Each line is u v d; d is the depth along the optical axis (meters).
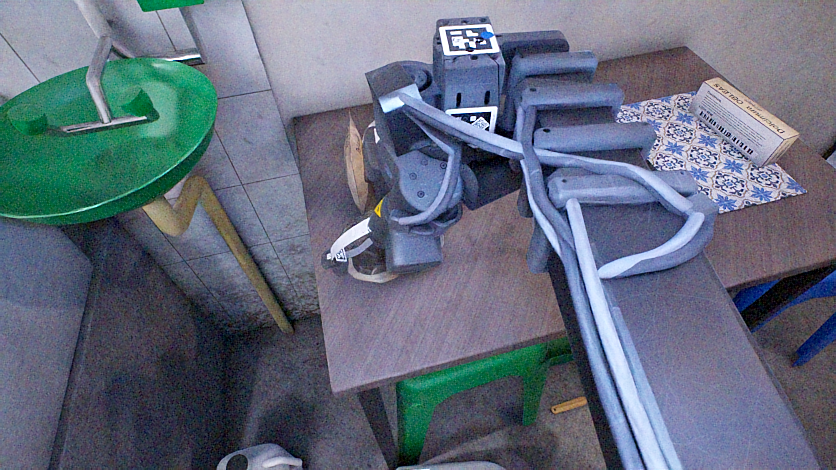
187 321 1.087
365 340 0.529
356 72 0.763
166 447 0.860
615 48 0.866
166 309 0.990
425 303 0.557
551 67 0.238
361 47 0.730
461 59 0.231
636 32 0.848
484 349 0.518
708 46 0.924
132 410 0.776
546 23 0.783
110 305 0.781
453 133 0.220
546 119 0.215
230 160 0.830
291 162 0.871
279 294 1.225
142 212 0.874
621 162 0.193
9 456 0.524
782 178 0.666
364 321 0.545
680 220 0.170
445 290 0.568
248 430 1.174
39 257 0.643
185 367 1.019
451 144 0.257
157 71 0.586
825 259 0.580
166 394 0.906
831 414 1.156
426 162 0.292
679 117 0.760
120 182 0.563
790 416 0.125
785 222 0.618
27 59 0.611
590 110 0.218
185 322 1.074
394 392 1.224
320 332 1.341
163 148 0.594
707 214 0.165
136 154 0.593
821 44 1.007
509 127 0.270
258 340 1.331
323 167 0.714
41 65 0.621
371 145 0.387
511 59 0.270
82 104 0.582
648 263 0.150
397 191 0.295
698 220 0.161
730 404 0.128
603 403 0.128
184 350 1.034
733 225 0.618
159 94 0.597
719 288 0.151
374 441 1.149
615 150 0.197
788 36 0.960
